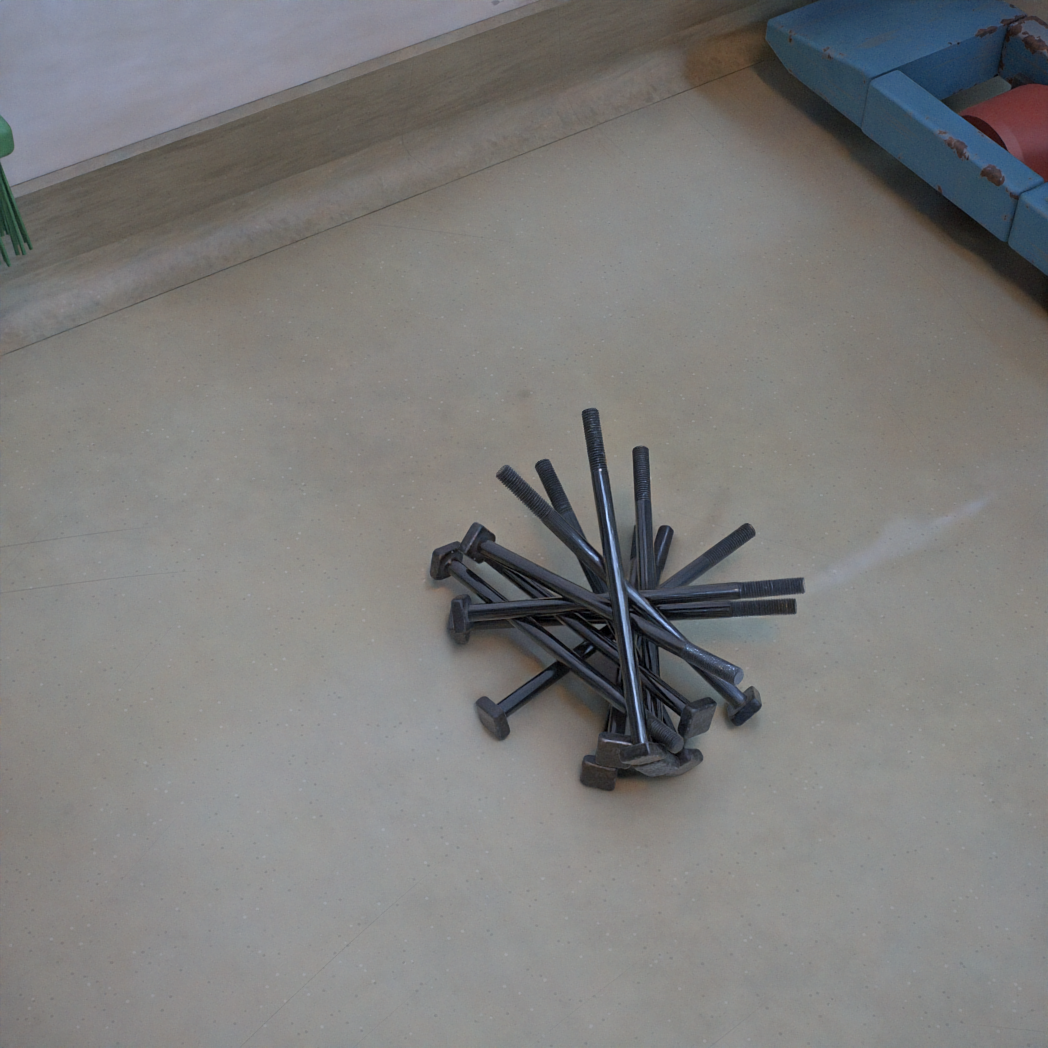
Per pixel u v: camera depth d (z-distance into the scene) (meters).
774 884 1.139
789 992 1.094
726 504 1.331
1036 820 1.175
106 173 1.394
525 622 1.211
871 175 1.567
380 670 1.228
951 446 1.375
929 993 1.097
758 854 1.152
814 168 1.570
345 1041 1.064
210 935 1.103
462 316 1.442
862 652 1.253
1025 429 1.388
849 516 1.328
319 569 1.280
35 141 1.353
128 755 1.180
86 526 1.296
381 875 1.133
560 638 1.250
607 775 1.166
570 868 1.140
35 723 1.192
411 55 1.487
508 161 1.561
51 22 1.304
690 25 1.635
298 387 1.388
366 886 1.127
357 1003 1.079
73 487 1.318
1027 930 1.125
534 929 1.114
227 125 1.429
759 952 1.110
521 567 1.214
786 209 1.536
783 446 1.368
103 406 1.368
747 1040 1.074
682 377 1.409
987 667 1.249
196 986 1.082
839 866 1.148
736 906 1.128
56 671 1.218
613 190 1.543
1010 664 1.251
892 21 1.567
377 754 1.187
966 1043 1.078
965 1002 1.094
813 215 1.532
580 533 1.221
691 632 1.258
